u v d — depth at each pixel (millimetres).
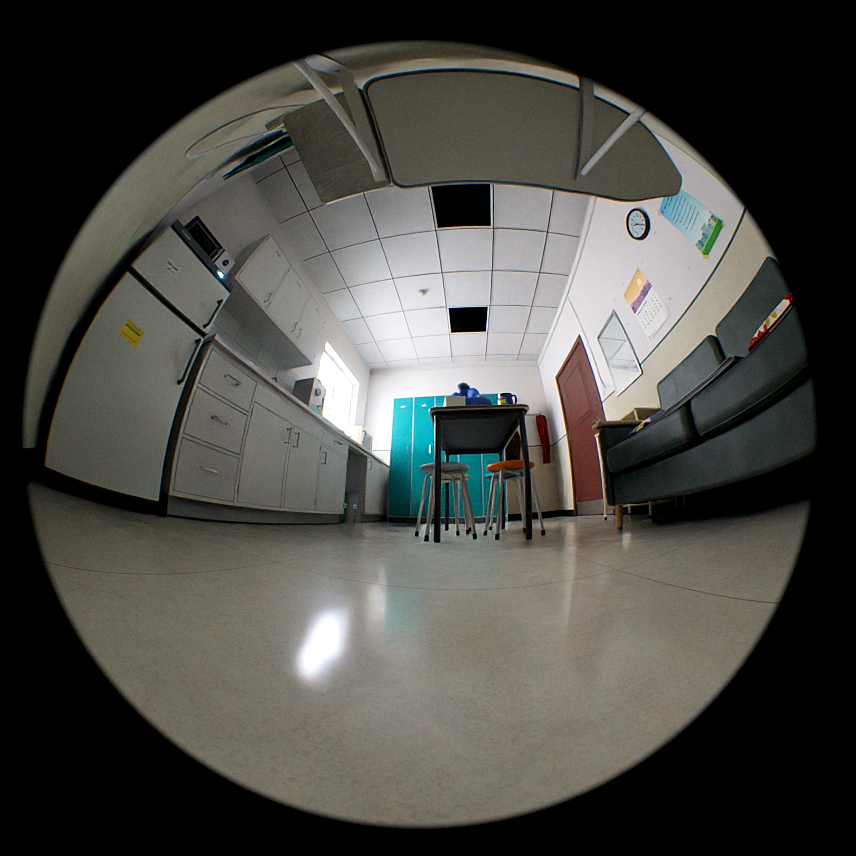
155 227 317
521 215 1628
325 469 1950
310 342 2098
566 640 171
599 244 1420
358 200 1556
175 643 80
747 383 186
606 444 1050
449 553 854
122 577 107
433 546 1043
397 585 447
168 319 554
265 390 1262
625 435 1035
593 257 1609
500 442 1939
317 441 1850
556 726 55
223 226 1005
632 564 359
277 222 1602
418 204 1639
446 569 598
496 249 2103
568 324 2614
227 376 962
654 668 62
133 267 287
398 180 326
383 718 86
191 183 224
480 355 4110
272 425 1331
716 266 343
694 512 680
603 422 1071
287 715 66
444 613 303
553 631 200
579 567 456
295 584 368
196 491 757
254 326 1564
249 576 342
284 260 1525
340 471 2216
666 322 960
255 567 408
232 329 1435
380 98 117
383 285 2703
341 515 2299
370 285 2692
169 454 671
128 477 418
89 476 241
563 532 1211
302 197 1399
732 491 488
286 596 300
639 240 888
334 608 293
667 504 1064
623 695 55
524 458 1237
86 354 202
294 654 151
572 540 877
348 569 547
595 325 1970
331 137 202
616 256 1258
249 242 1353
